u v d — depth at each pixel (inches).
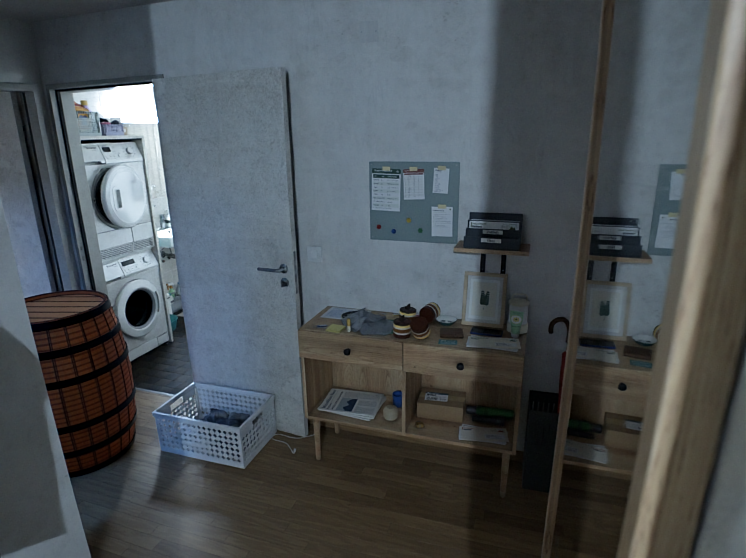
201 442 109.79
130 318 164.72
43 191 122.79
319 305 109.92
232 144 99.33
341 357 94.39
